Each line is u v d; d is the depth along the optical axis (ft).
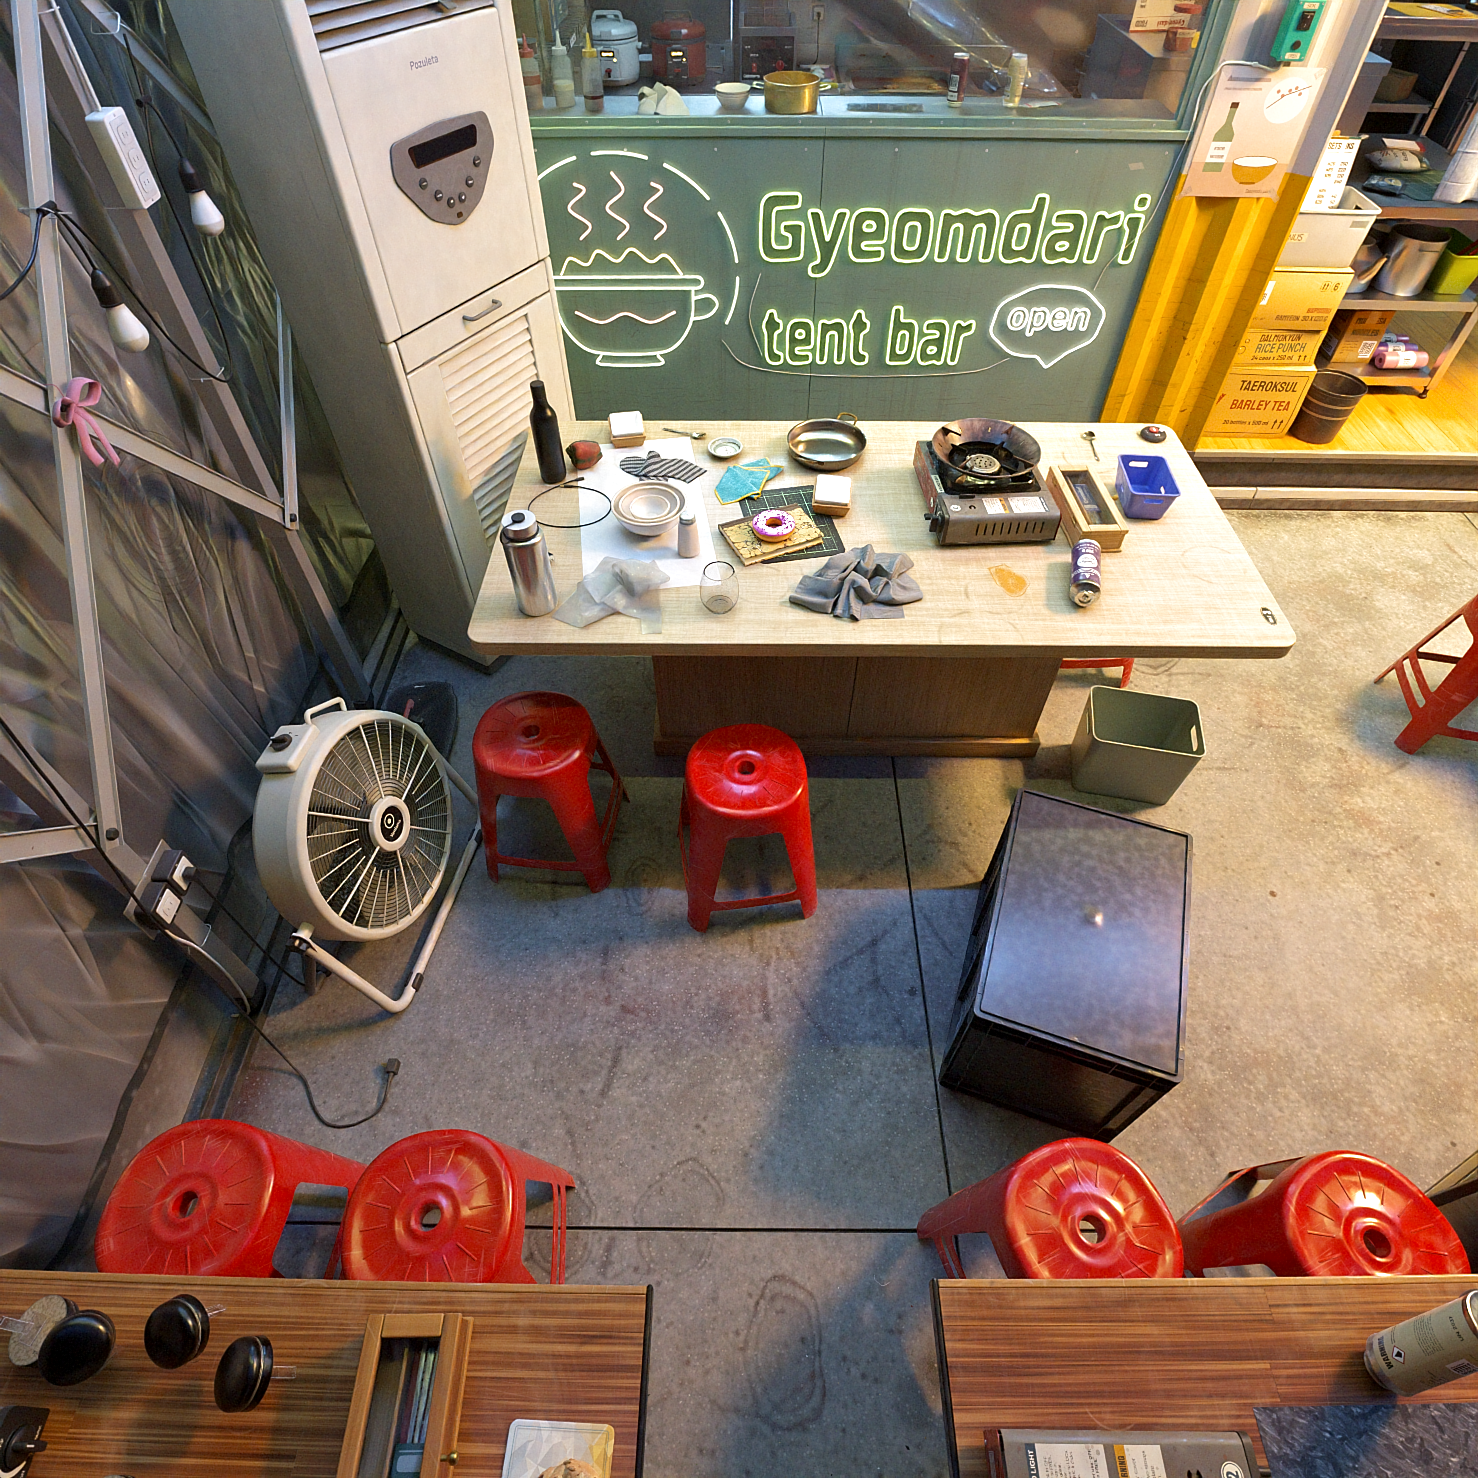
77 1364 3.329
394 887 6.710
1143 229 8.926
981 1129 6.405
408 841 7.193
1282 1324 3.597
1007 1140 6.354
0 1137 6.351
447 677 9.466
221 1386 3.283
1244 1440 3.119
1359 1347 3.539
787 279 9.374
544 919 7.549
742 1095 6.574
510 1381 3.486
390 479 7.813
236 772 8.612
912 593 6.603
